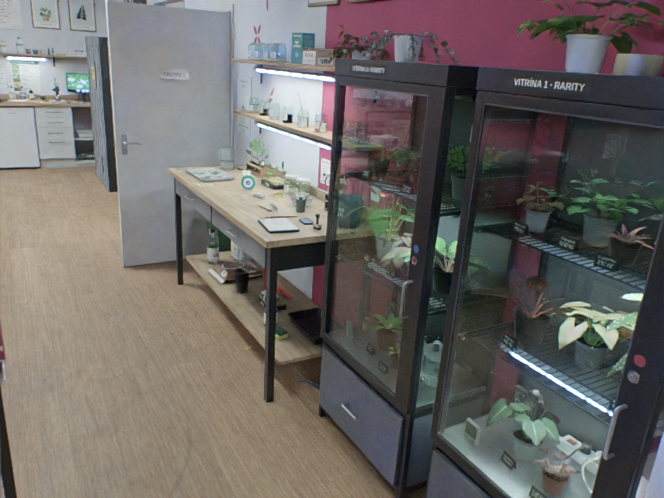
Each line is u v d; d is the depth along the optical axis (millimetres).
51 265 4599
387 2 2696
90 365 3205
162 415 2806
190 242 4869
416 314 2033
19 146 7786
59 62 8213
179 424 2747
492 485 1784
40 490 2295
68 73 8211
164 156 4528
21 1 7770
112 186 6975
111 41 4079
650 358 1280
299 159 3696
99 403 2871
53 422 2708
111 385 3028
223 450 2586
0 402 2065
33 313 3774
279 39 3758
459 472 1929
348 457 2589
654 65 1331
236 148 4690
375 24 2799
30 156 7889
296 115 3663
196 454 2550
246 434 2703
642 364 1298
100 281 4346
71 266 4603
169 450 2565
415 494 2391
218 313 3932
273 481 2416
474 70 1797
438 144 1828
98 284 4290
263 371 3248
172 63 4342
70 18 8096
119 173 4389
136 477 2393
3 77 7939
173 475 2417
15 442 2559
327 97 3290
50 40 8075
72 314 3792
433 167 1862
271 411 2889
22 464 2429
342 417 2619
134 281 4383
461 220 1773
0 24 7722
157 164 4519
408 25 2579
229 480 2407
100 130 7106
